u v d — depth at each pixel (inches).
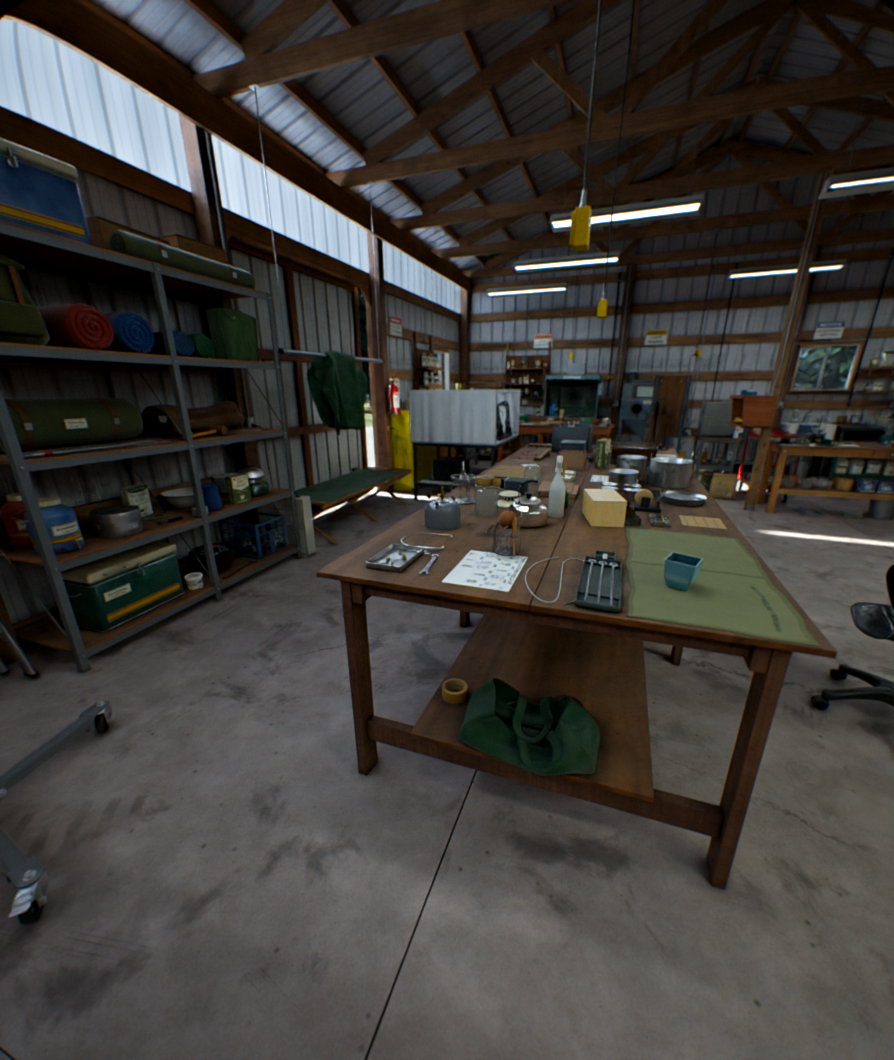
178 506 125.85
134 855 57.01
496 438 229.18
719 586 52.87
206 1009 42.99
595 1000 43.47
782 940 48.22
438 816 61.98
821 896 52.35
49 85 98.34
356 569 58.57
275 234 160.89
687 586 51.13
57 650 101.79
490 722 60.40
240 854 56.98
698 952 47.13
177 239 113.88
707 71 199.74
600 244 299.45
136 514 103.79
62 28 92.07
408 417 242.69
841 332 274.55
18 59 92.77
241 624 112.86
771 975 45.38
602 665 77.80
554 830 59.94
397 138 168.94
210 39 119.95
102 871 55.21
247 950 47.35
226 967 46.02
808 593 128.60
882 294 263.59
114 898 52.30
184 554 142.16
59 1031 41.41
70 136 101.79
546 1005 43.11
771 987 44.49
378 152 172.64
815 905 51.45
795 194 264.12
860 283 266.35
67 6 92.01
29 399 93.61
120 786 66.85
